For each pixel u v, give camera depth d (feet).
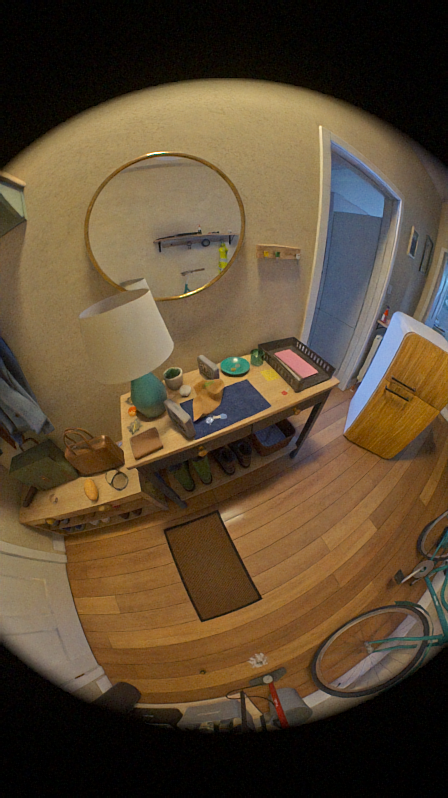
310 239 1.977
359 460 4.383
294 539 3.286
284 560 2.996
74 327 1.659
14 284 0.886
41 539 2.259
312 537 3.257
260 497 4.020
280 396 2.443
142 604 2.282
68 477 2.524
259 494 4.071
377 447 4.204
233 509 3.862
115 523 3.424
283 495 4.008
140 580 2.673
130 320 1.229
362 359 5.406
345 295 4.695
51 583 1.713
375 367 4.000
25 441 1.972
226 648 1.664
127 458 1.889
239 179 1.133
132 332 1.282
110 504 2.615
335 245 3.986
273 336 3.143
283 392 2.481
